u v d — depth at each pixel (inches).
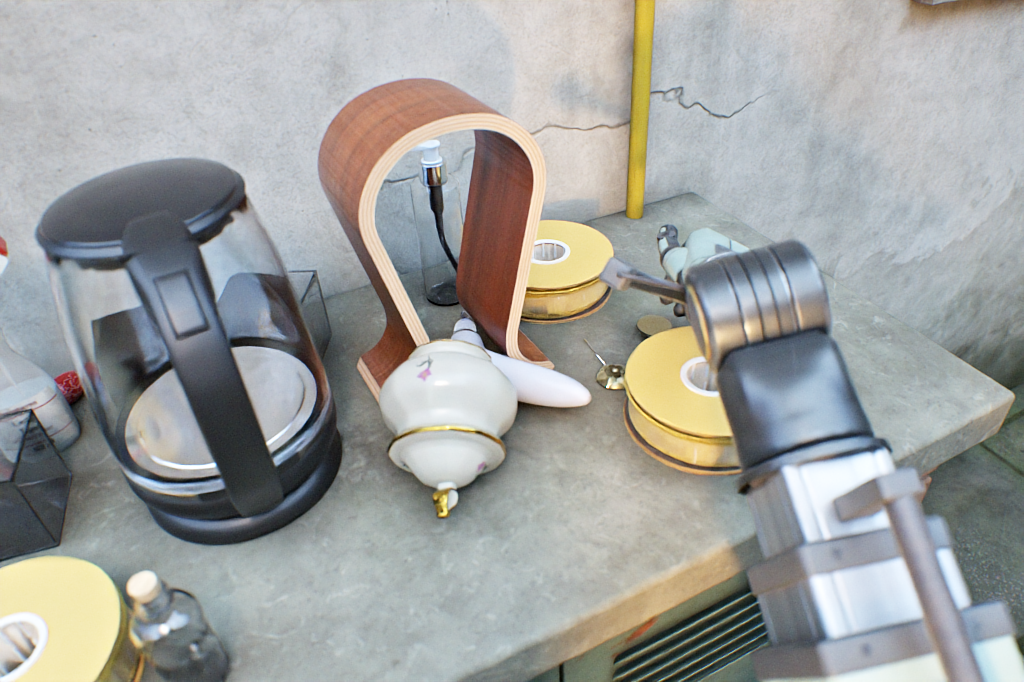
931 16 37.90
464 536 20.51
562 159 32.51
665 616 22.59
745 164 37.74
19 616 17.02
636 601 19.10
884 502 12.24
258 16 23.87
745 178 38.31
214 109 24.87
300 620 18.61
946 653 11.08
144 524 21.40
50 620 16.98
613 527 20.47
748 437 15.10
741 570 21.08
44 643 16.42
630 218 34.81
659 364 23.42
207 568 20.04
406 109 19.72
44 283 25.41
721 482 21.54
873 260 47.95
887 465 14.14
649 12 28.92
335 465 22.46
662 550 19.75
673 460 22.22
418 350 21.81
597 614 18.54
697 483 21.57
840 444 13.82
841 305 28.30
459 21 27.02
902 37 37.79
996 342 64.29
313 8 24.51
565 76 30.28
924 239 49.43
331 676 17.34
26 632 17.30
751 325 15.74
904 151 43.14
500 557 19.88
